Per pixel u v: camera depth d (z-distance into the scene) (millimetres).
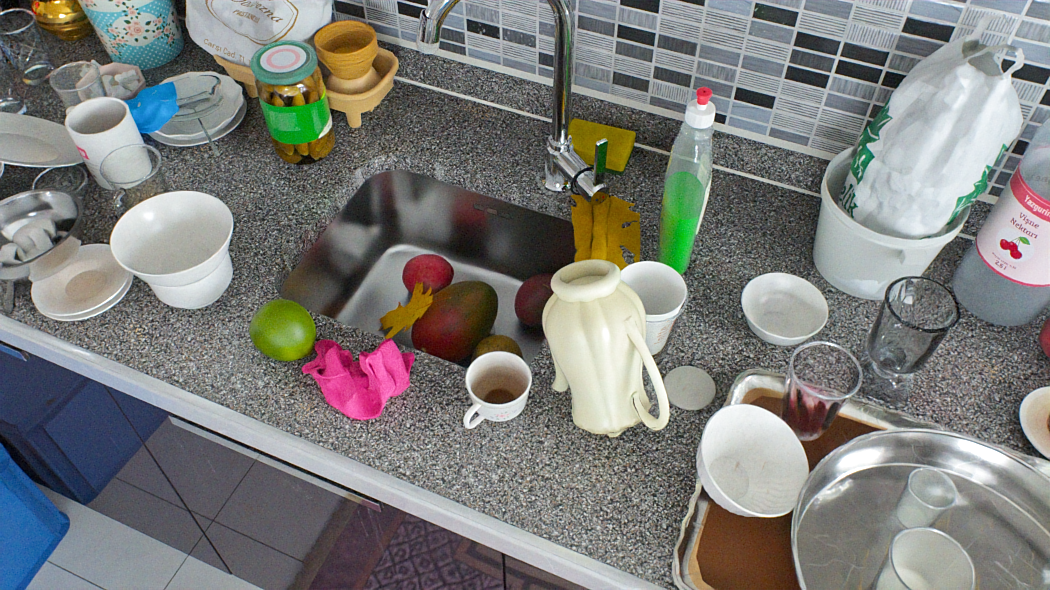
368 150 1271
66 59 1414
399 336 1308
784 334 1048
